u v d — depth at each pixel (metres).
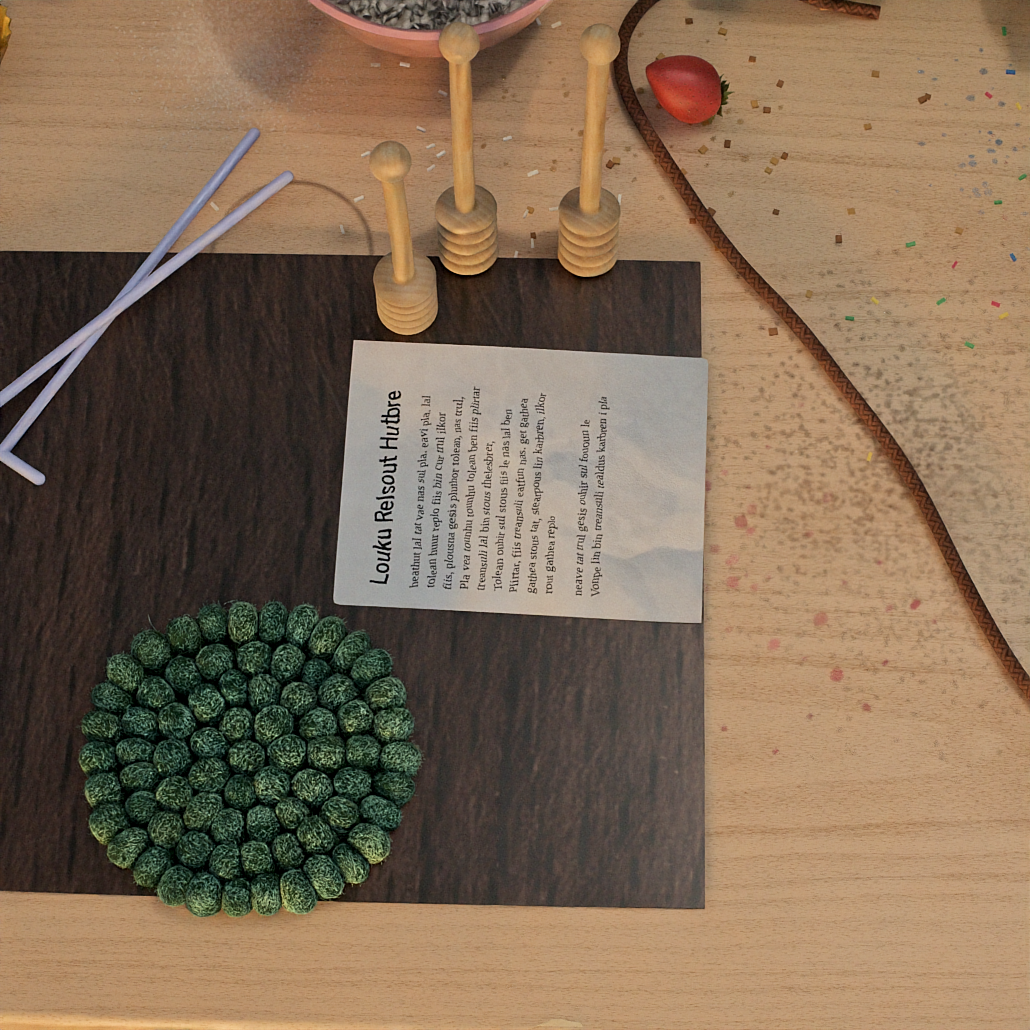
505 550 0.745
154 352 0.768
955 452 0.758
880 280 0.779
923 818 0.718
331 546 0.746
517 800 0.718
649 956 0.703
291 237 0.784
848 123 0.799
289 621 0.728
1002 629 0.738
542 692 0.730
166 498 0.751
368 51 0.808
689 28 0.811
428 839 0.714
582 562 0.743
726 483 0.754
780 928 0.706
